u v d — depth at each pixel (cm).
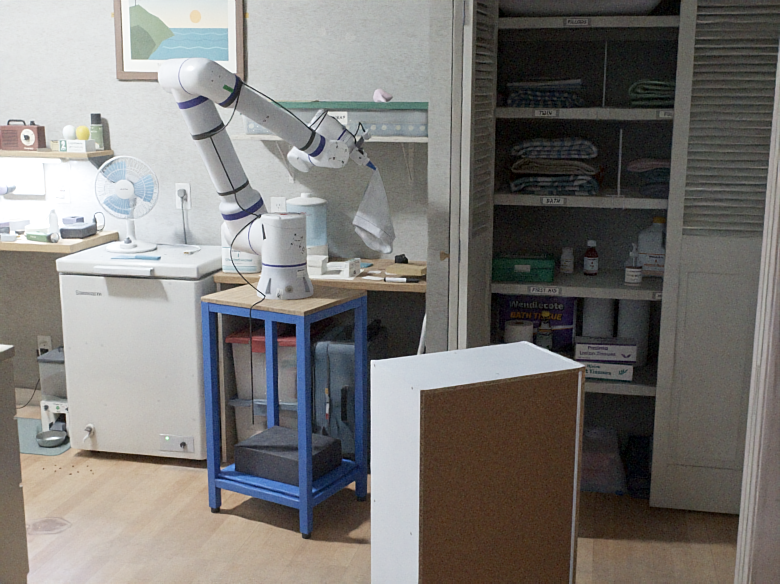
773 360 172.0
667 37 377.1
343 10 403.6
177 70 317.0
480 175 335.5
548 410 258.0
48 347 465.8
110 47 428.8
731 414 345.2
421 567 248.0
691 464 352.4
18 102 443.6
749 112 338.0
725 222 334.0
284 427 371.4
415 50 400.7
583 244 402.1
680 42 323.3
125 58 427.2
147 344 388.7
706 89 326.5
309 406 325.7
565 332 397.6
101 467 396.8
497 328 404.9
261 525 344.7
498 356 268.5
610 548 328.4
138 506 359.9
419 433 240.0
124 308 387.6
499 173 403.6
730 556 323.1
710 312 339.5
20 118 445.0
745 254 332.7
